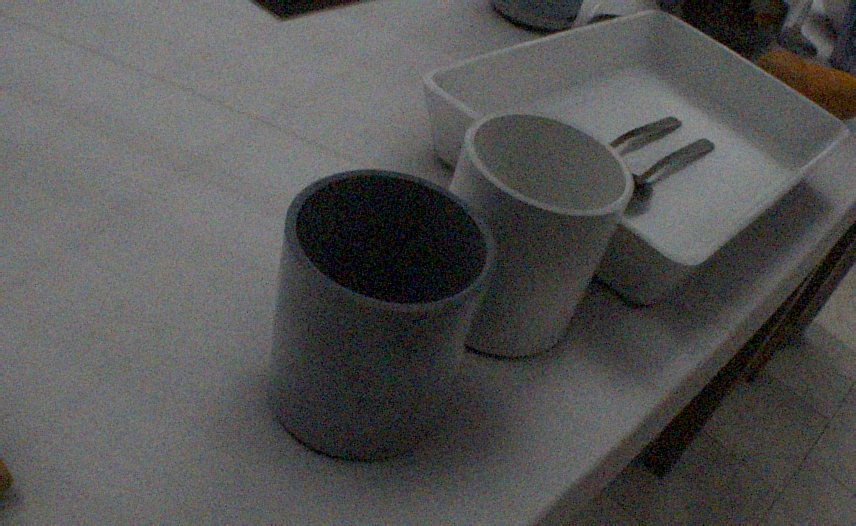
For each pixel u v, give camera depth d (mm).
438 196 333
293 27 604
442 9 685
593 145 394
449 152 497
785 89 612
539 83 572
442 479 346
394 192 338
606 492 1493
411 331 287
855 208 647
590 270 379
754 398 1765
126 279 385
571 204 418
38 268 376
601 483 431
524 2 672
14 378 328
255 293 399
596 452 375
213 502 312
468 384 388
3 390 322
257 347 375
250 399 353
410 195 338
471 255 329
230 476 323
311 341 299
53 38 528
